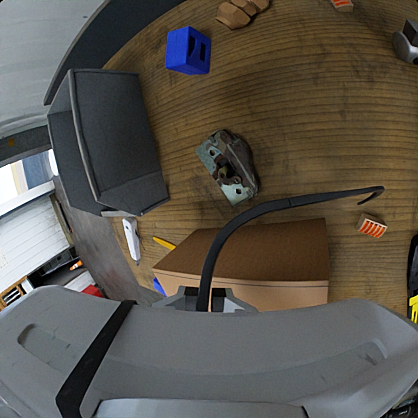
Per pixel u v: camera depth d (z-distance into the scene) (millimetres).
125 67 234
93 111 180
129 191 240
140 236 408
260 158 207
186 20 155
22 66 128
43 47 130
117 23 143
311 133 165
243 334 61
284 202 102
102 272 3699
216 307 112
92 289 4306
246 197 231
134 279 2731
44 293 64
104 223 2445
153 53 201
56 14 73
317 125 157
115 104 207
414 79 61
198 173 259
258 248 187
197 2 132
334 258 205
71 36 151
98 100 183
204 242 246
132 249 422
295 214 213
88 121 177
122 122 221
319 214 196
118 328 52
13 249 2704
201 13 142
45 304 56
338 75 119
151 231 376
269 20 118
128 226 379
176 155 264
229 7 103
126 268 2704
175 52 144
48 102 267
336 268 208
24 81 179
